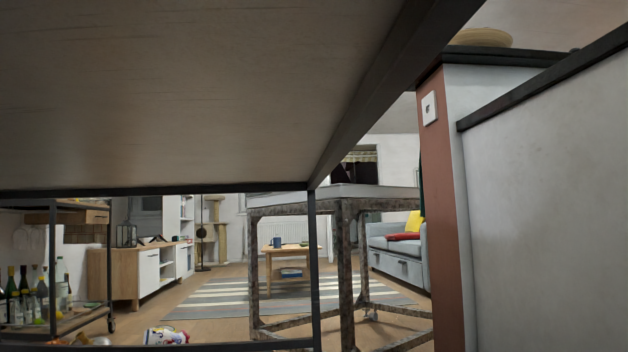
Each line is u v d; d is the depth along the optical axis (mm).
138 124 549
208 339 2081
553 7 2929
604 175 543
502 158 819
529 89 698
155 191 1361
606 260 539
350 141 587
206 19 279
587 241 579
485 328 894
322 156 853
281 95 455
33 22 256
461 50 972
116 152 735
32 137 579
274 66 371
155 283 3157
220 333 2200
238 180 1279
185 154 791
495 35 1039
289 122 578
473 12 226
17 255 1921
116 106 462
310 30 304
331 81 417
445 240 1041
